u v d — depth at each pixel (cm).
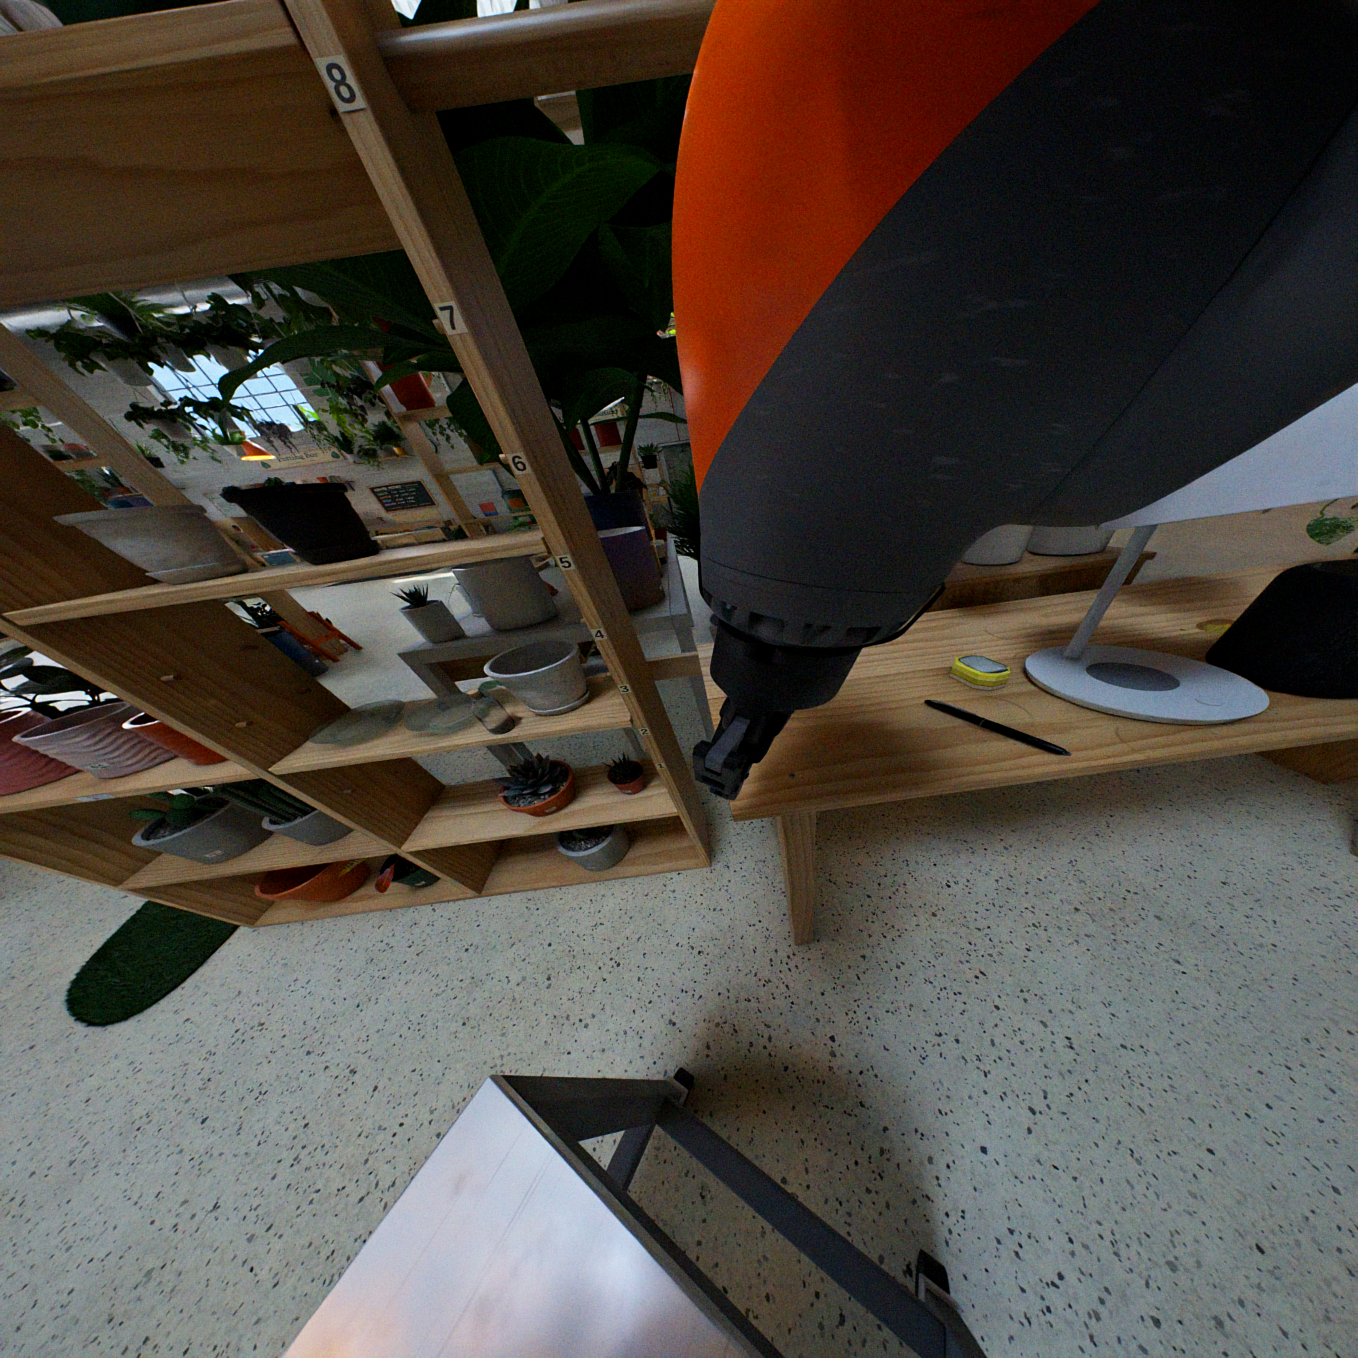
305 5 18.8
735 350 9.1
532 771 75.3
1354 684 35.5
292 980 81.8
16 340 175.7
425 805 82.9
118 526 37.3
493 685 107.2
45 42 18.9
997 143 5.6
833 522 10.7
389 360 78.5
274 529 38.9
